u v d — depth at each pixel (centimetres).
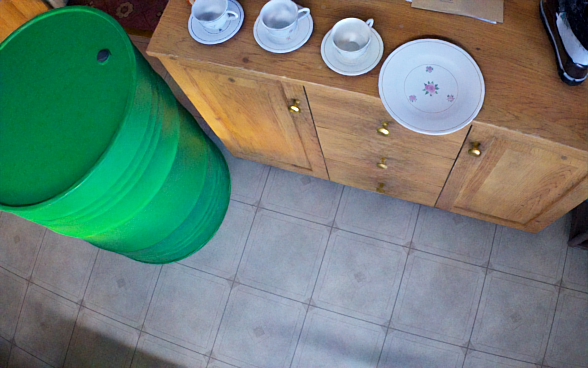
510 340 170.5
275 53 115.2
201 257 195.0
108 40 123.5
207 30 119.1
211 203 182.7
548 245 178.1
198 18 116.2
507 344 170.2
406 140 129.6
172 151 143.2
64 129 117.7
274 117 143.2
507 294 175.4
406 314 178.7
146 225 151.6
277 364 179.6
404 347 175.4
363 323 179.9
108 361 187.7
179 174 151.3
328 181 196.9
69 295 197.7
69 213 121.2
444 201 170.1
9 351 194.0
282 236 193.1
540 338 168.9
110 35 123.9
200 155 167.2
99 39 124.1
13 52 128.3
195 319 188.3
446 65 108.0
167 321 189.4
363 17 115.0
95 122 116.8
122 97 117.7
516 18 110.0
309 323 182.5
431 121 103.9
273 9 113.6
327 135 144.0
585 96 102.3
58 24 128.3
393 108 105.3
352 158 156.7
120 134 114.1
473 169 133.9
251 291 188.6
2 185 116.0
